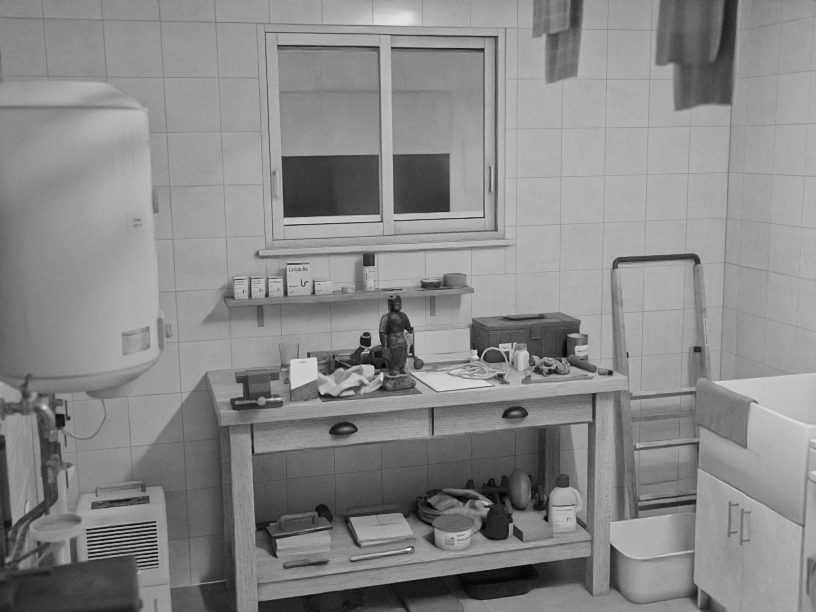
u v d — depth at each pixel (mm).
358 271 3936
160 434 3825
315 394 3395
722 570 3489
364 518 3881
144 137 2524
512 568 3981
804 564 3032
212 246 3763
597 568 3788
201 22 3624
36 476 3724
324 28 3750
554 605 3740
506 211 4067
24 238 2359
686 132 4232
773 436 3157
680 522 4100
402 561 3576
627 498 4446
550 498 3805
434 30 3867
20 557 2533
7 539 2381
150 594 3543
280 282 3776
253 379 3220
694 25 1876
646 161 4203
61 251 2372
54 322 2396
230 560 3872
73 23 3507
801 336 3908
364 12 3778
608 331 4285
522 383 3555
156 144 3648
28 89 2349
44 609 1663
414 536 3733
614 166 4166
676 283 4338
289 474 3994
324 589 3519
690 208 4297
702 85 1928
